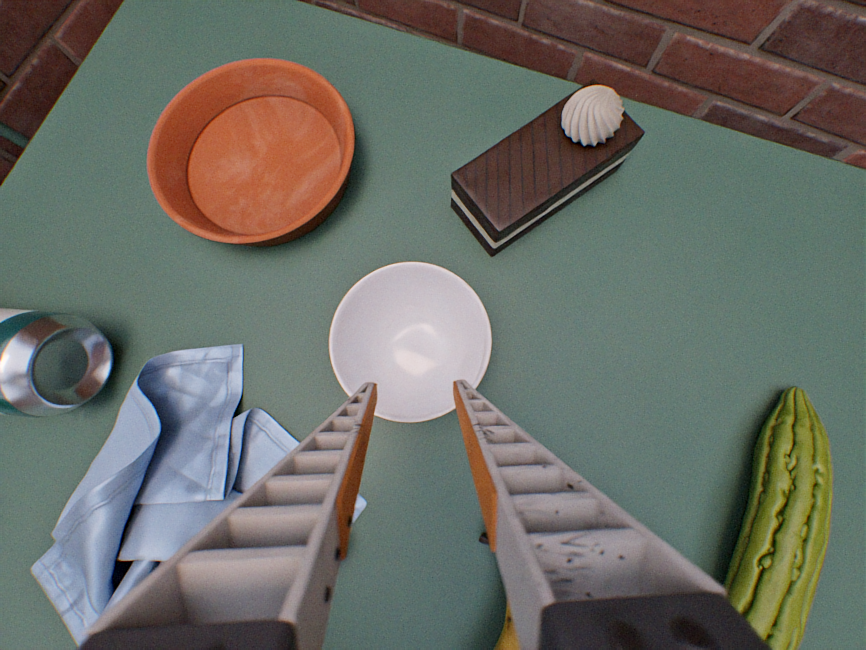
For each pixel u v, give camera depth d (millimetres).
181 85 309
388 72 303
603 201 275
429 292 233
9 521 247
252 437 250
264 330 265
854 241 262
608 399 247
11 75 643
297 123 288
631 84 632
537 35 631
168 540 211
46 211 290
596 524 75
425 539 235
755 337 252
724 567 226
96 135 302
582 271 265
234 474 237
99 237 284
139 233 284
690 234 267
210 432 240
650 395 247
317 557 61
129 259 280
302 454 94
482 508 90
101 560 202
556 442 243
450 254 271
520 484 85
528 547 61
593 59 622
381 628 226
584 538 64
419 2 669
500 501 75
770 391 245
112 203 290
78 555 209
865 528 227
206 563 60
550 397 249
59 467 252
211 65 311
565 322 258
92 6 700
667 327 255
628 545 64
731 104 593
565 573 64
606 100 216
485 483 86
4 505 249
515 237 262
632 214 272
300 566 58
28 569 240
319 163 281
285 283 272
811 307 254
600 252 267
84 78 314
